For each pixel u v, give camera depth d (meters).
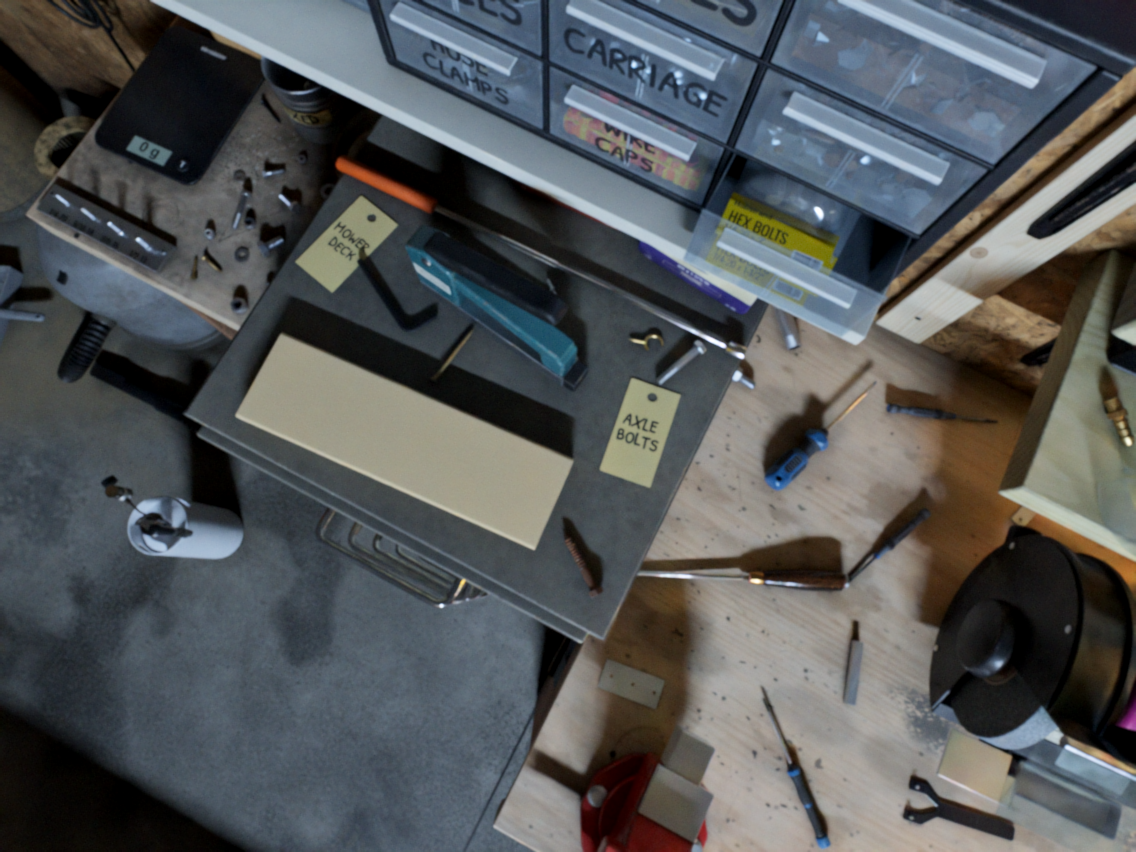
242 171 1.058
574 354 0.664
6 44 1.835
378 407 0.682
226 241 1.034
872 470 0.985
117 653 1.718
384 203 0.748
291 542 1.785
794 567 0.954
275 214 1.045
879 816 0.891
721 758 0.901
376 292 0.727
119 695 1.698
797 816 0.889
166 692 1.702
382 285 0.729
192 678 1.711
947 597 0.951
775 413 0.999
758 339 1.022
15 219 1.950
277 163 1.063
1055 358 0.702
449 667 1.731
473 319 0.703
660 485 0.692
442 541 0.675
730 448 0.987
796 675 0.925
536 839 0.876
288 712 1.700
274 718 1.696
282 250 1.033
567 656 1.349
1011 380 1.000
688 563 0.952
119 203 1.042
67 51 1.659
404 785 1.672
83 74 1.753
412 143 0.764
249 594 1.755
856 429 0.997
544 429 0.701
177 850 1.631
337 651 1.732
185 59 1.076
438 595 0.850
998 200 0.720
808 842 0.883
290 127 1.076
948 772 0.775
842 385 1.011
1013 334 0.905
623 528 0.682
